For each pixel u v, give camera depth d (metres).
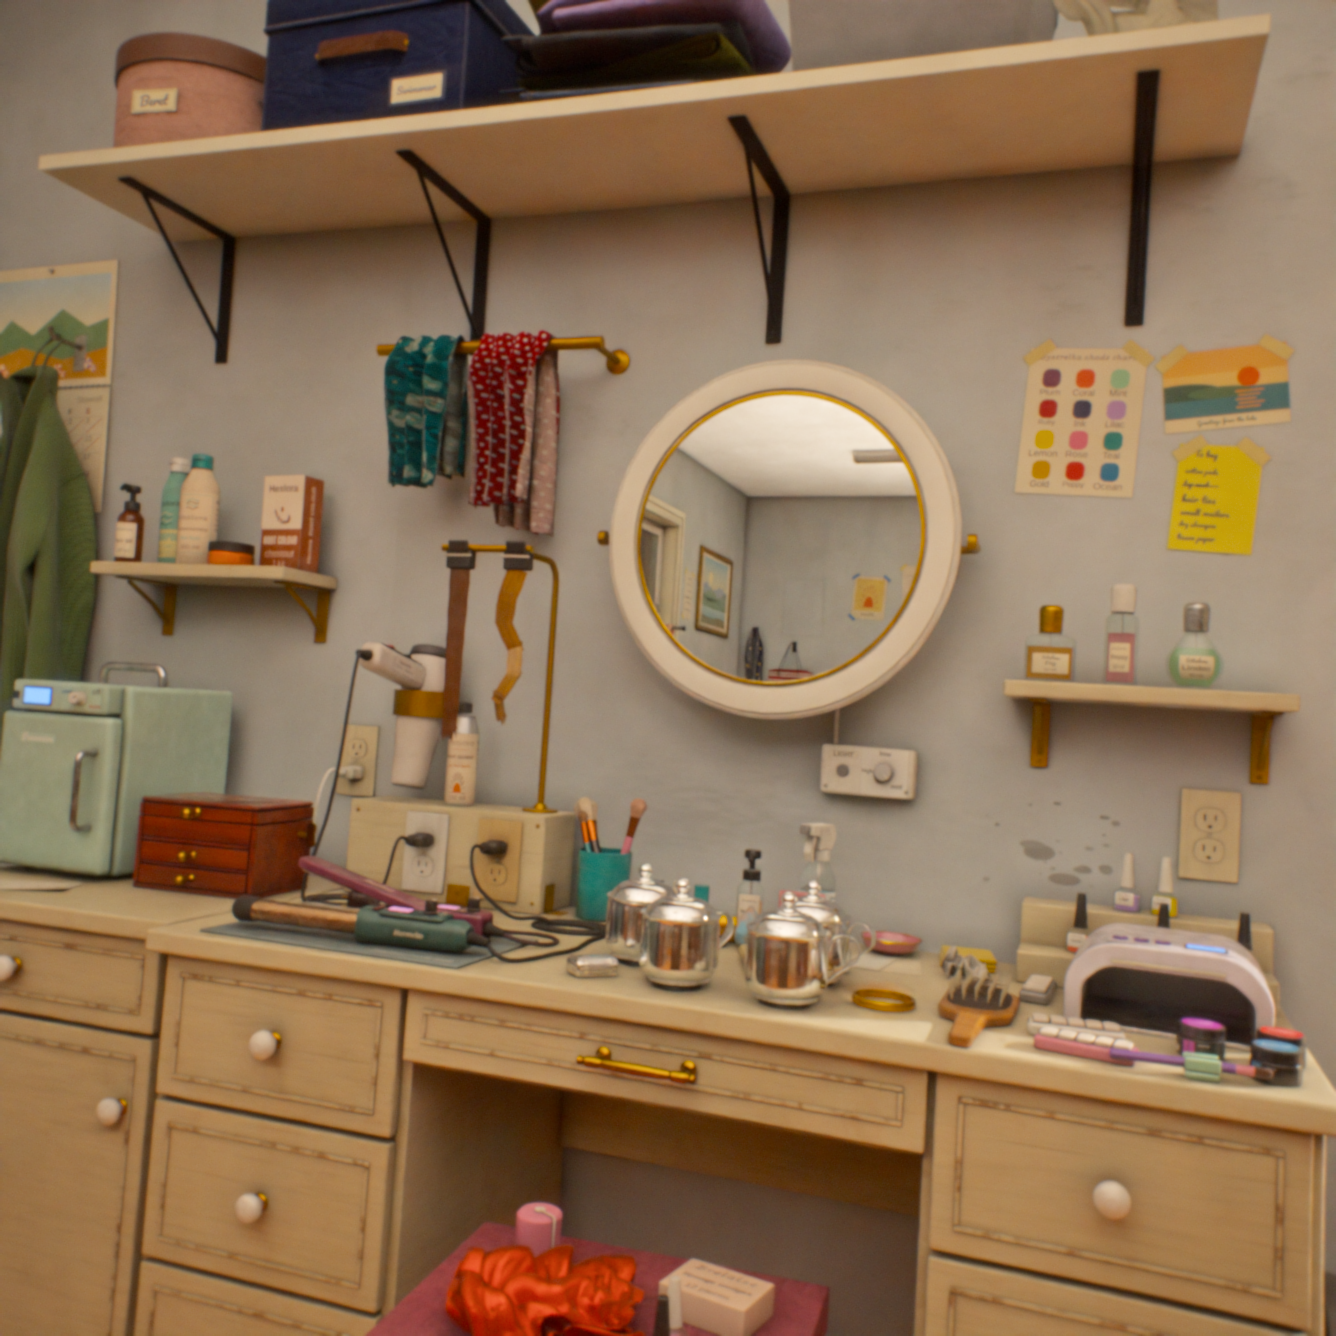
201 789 2.021
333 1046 1.450
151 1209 1.520
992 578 1.725
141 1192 1.593
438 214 2.023
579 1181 1.874
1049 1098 1.186
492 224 2.027
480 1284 1.180
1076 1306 1.167
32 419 2.181
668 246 1.920
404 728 1.893
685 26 1.629
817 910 1.418
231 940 1.493
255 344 2.169
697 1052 1.302
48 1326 1.620
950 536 1.629
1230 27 1.386
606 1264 1.265
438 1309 1.238
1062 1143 1.180
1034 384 1.722
